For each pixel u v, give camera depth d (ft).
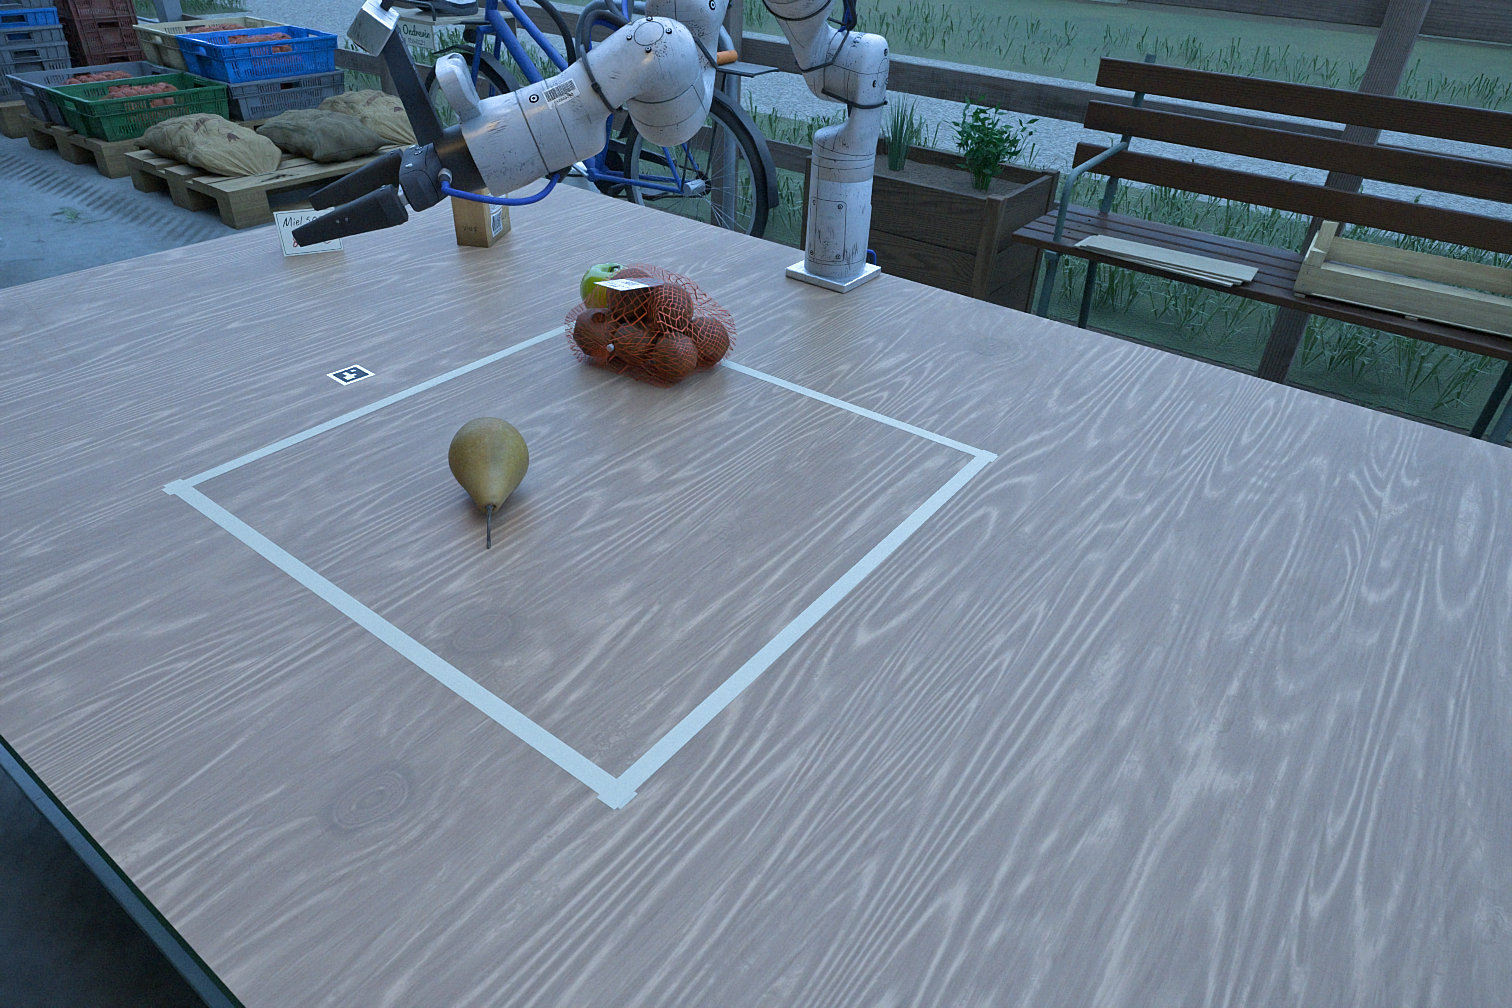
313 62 16.010
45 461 3.106
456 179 2.603
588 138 2.615
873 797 2.116
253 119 14.894
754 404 3.655
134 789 2.048
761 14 30.723
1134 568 2.875
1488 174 7.367
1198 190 8.550
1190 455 3.471
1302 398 3.910
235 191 11.820
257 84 14.695
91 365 3.686
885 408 3.675
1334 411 3.822
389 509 2.964
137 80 14.493
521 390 3.668
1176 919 1.896
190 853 1.924
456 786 2.091
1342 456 3.514
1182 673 2.496
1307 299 7.355
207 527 2.845
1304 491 3.294
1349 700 2.439
